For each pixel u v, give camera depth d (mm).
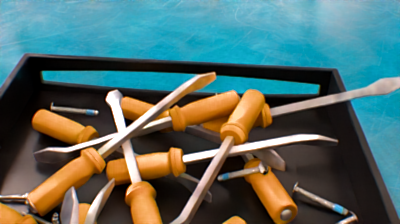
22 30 771
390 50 761
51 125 512
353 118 499
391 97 646
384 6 912
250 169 461
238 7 882
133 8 860
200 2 895
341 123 531
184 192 469
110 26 796
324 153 526
